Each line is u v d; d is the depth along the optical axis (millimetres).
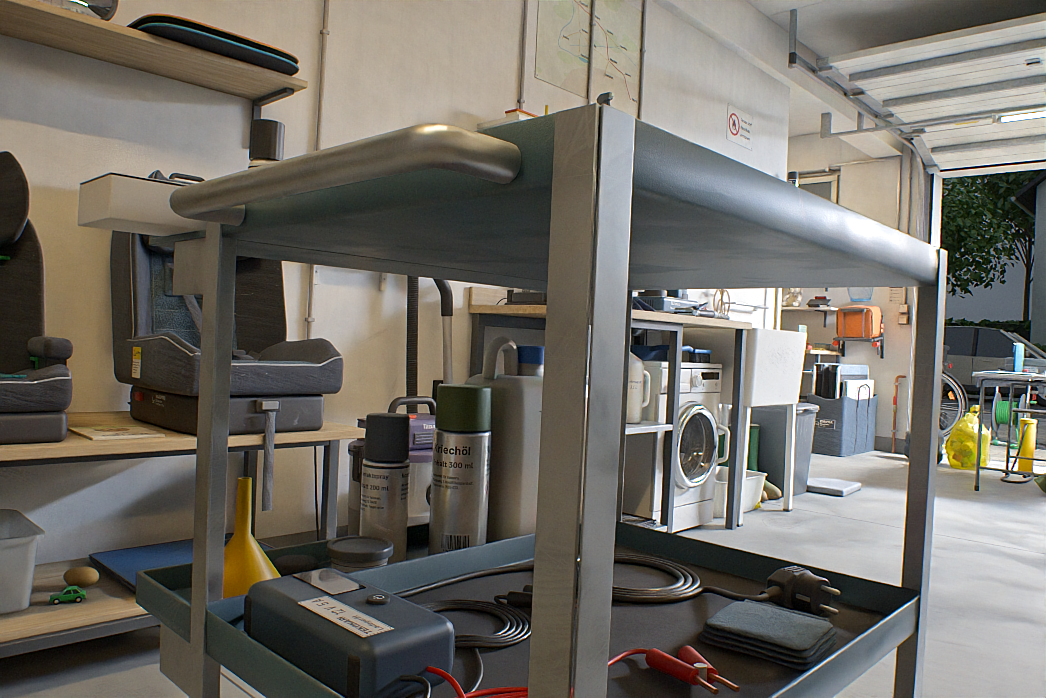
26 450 1352
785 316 6828
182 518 2131
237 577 673
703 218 420
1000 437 7819
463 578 795
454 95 2788
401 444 836
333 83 2424
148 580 677
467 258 688
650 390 2996
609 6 3415
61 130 1870
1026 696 1694
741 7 4162
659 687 566
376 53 2536
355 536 801
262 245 657
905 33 4493
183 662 627
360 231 540
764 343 3331
